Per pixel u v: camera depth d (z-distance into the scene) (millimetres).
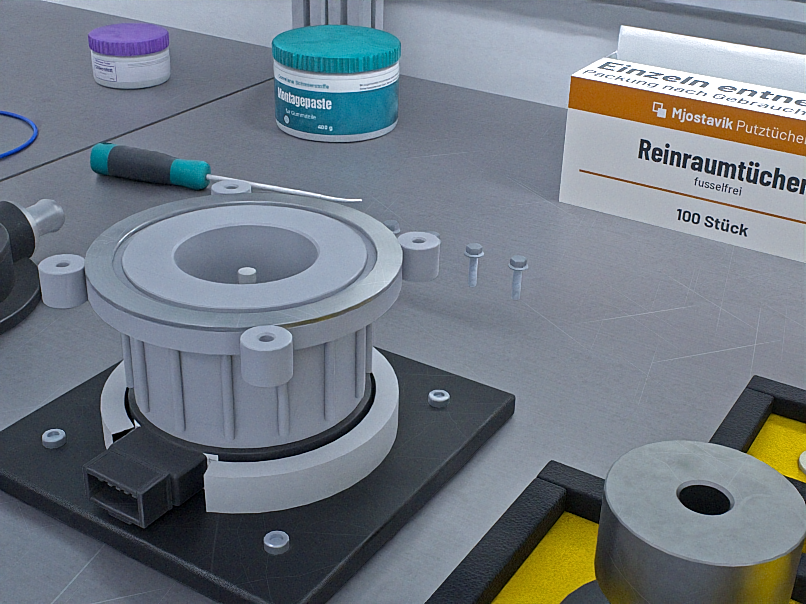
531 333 607
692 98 693
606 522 315
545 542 411
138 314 414
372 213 747
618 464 329
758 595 298
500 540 393
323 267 453
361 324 432
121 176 783
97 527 443
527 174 817
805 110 677
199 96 963
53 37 1121
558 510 419
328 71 839
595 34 991
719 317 628
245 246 496
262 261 500
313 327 416
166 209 502
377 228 490
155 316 412
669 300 645
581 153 749
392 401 489
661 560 297
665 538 299
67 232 709
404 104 957
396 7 1092
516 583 391
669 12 947
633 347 596
